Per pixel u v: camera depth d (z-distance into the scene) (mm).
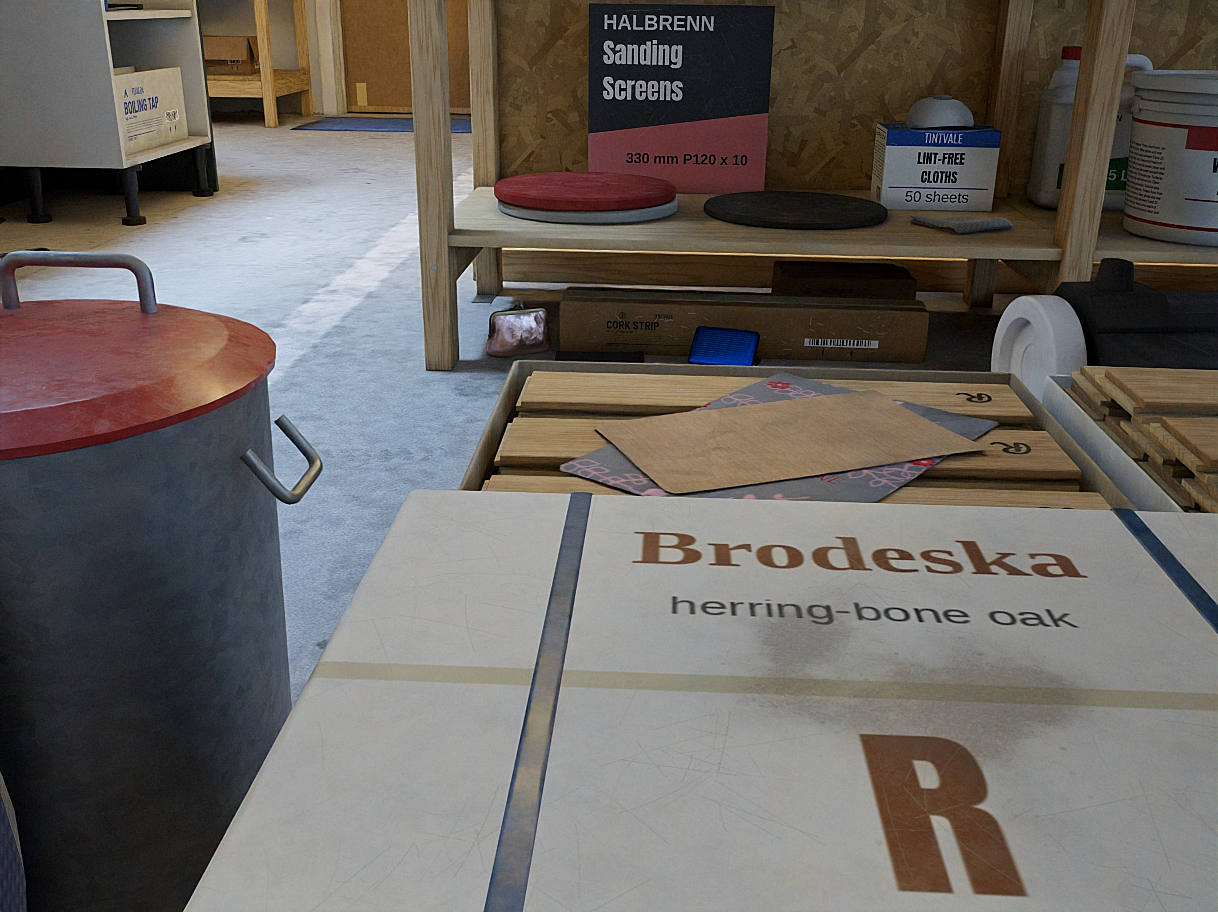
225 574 672
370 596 419
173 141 3369
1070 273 1809
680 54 2178
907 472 693
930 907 279
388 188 3718
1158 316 1550
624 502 500
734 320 1986
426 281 1867
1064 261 1803
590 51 2185
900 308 1983
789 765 330
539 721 347
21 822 639
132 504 607
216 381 644
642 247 1839
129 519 608
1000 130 2233
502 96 2326
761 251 1831
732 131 2224
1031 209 2151
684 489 660
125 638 628
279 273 2572
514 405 886
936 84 2275
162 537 626
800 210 2011
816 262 2276
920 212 2104
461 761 330
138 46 3434
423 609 411
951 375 886
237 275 2549
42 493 578
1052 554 458
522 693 362
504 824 304
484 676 371
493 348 1985
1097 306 1549
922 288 2486
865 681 371
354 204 3427
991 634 400
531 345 2005
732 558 451
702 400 818
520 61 2300
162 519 623
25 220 3122
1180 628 405
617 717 351
